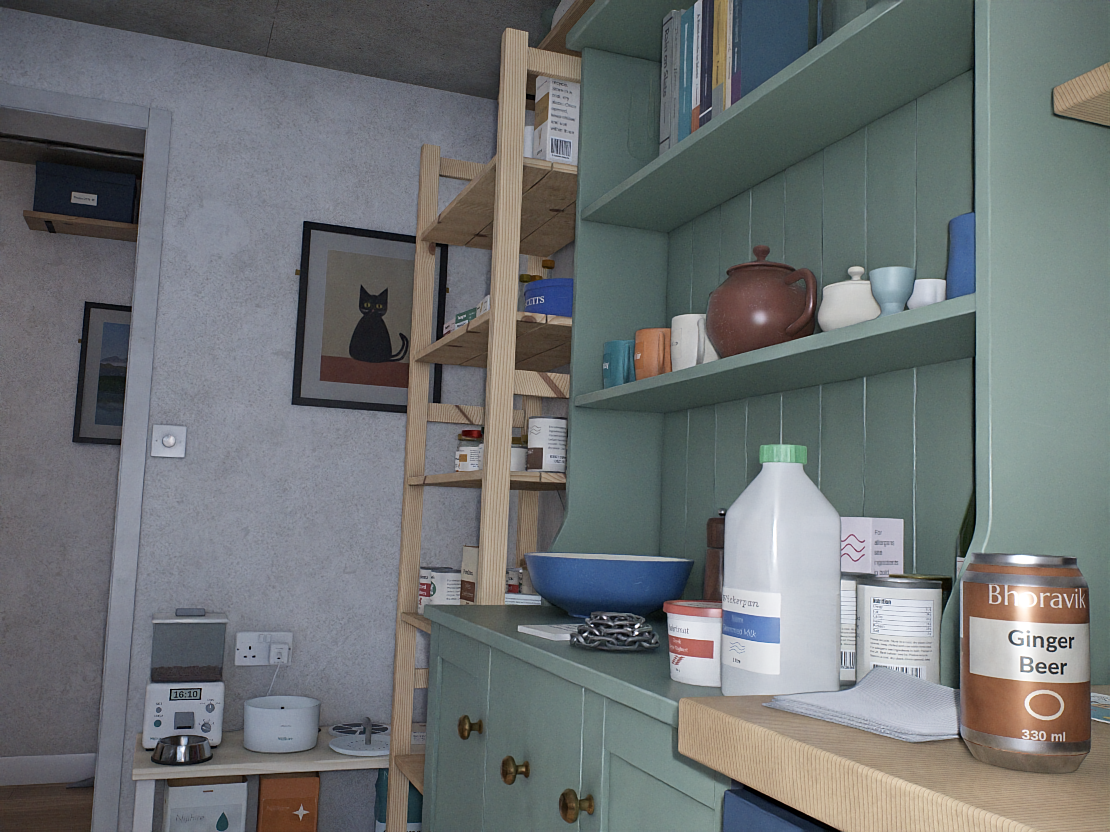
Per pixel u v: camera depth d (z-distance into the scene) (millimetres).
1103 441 944
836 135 1425
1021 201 931
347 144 2925
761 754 630
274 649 2668
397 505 2895
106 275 3923
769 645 858
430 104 3024
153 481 2670
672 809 916
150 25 2699
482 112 3081
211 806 2441
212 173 2785
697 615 976
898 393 1289
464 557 2151
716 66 1431
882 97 1294
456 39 2713
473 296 3025
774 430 1548
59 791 3616
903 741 609
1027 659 540
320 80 2911
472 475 1925
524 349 2229
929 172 1264
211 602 2698
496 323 1852
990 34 933
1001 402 904
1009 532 895
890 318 1039
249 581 2737
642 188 1683
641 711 944
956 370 1196
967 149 1204
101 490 3858
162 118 2743
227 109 2812
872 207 1364
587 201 1882
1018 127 936
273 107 2858
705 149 1497
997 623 550
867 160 1381
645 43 1885
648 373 1648
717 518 1504
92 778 3710
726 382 1456
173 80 2767
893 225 1321
